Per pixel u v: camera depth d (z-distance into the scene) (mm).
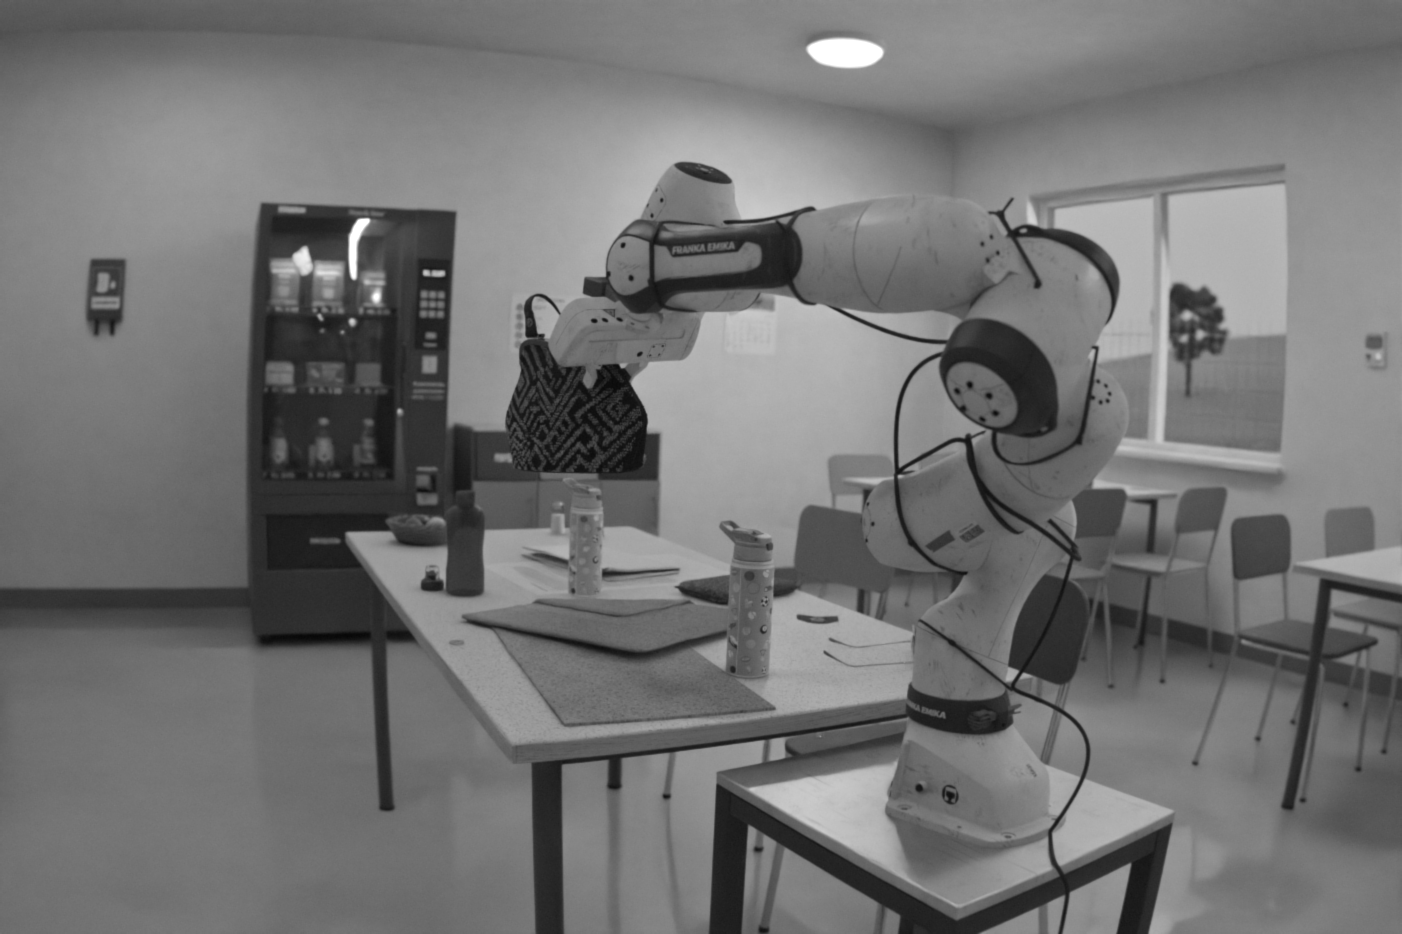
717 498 5771
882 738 1405
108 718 2961
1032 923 2094
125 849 2108
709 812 2740
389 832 2452
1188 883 2224
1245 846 2399
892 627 1830
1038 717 3606
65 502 4231
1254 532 3037
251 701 3339
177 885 1992
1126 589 5069
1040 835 1060
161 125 4266
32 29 3854
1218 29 3811
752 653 1482
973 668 1121
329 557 4125
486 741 3194
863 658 1615
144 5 3819
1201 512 4093
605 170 5306
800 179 5824
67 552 4250
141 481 4402
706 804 2796
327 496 4089
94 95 4086
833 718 1360
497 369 5157
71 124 4053
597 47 4906
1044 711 3676
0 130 3882
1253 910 2042
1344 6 3236
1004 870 985
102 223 4192
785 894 2266
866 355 6125
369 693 3574
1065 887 961
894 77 5201
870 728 2108
